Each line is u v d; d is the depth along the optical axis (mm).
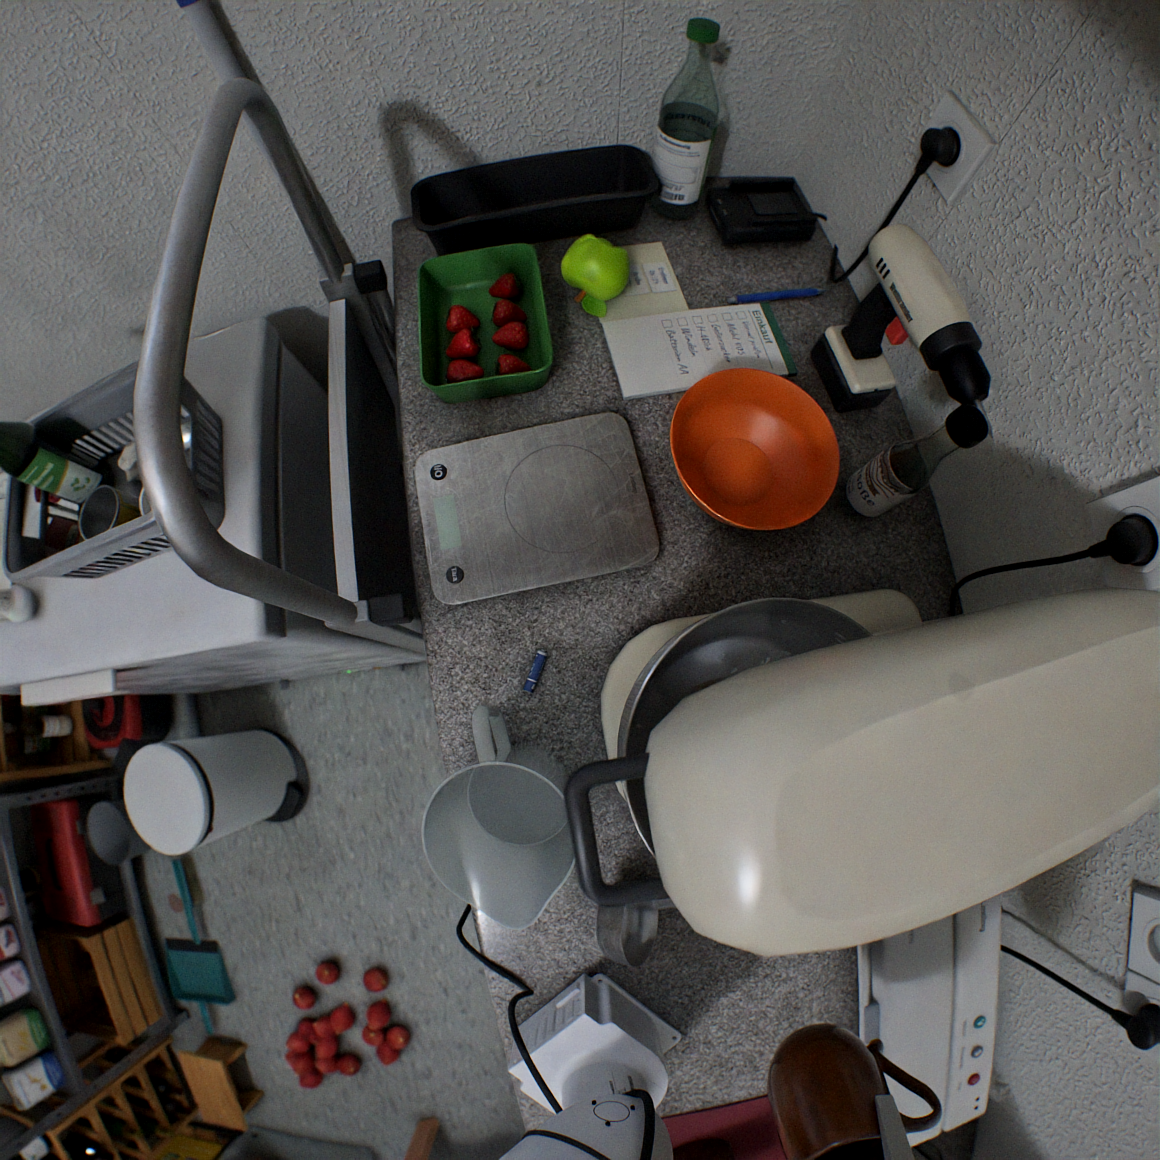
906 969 385
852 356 495
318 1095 1207
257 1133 1147
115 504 563
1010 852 156
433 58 395
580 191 596
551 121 505
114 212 449
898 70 338
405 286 598
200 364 635
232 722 1407
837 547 525
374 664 1248
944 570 515
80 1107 781
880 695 172
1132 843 275
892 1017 377
